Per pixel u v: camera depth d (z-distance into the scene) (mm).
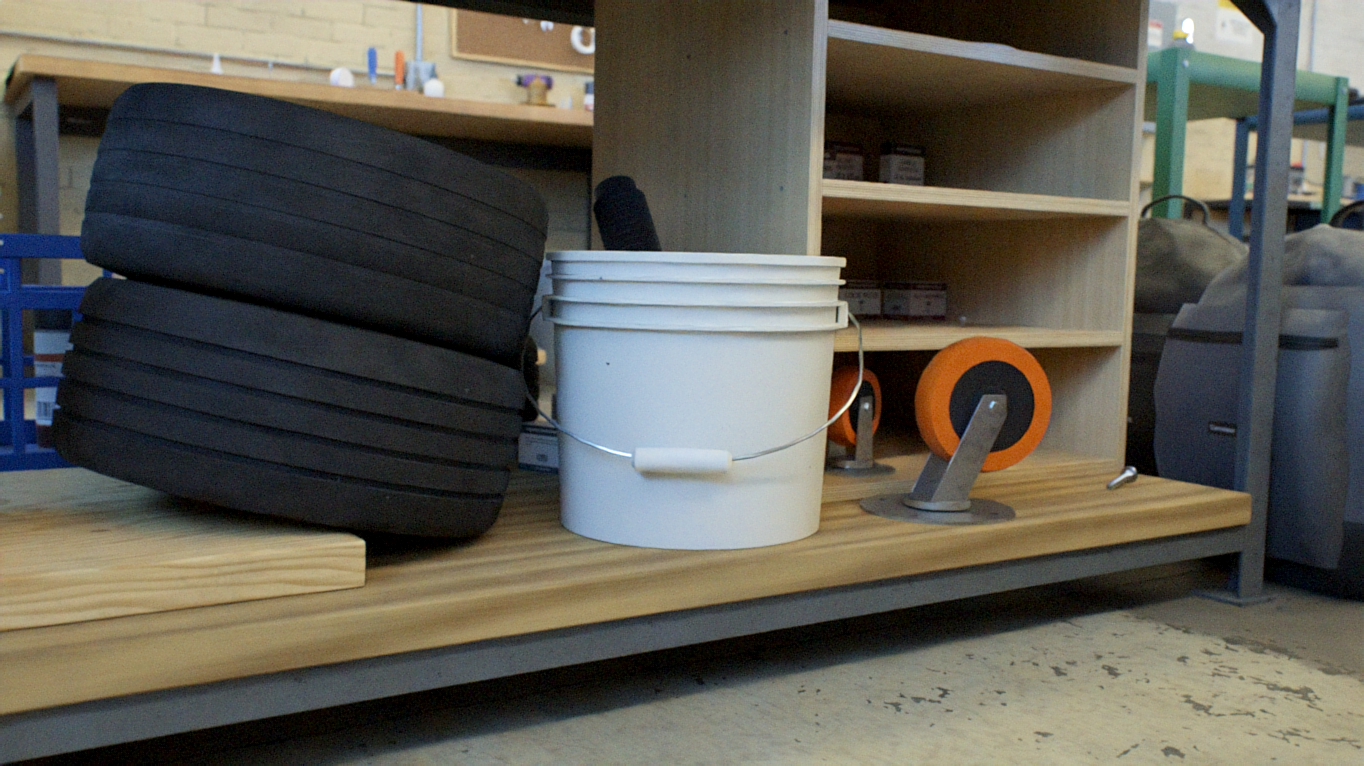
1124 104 1617
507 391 1096
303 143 963
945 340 1459
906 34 1384
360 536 1159
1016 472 1545
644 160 1621
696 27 1507
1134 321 1969
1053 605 1499
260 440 950
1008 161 1788
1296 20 1481
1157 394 1721
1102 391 1661
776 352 1125
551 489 1427
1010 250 1790
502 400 1088
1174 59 2339
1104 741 1061
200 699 864
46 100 3156
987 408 1324
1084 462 1613
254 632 870
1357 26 7483
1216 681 1228
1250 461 1512
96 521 1022
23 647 809
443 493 1043
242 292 967
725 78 1457
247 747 1007
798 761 1001
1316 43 7274
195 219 961
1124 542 1384
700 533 1127
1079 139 1680
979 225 1840
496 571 1036
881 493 1426
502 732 1050
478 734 1044
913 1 1915
